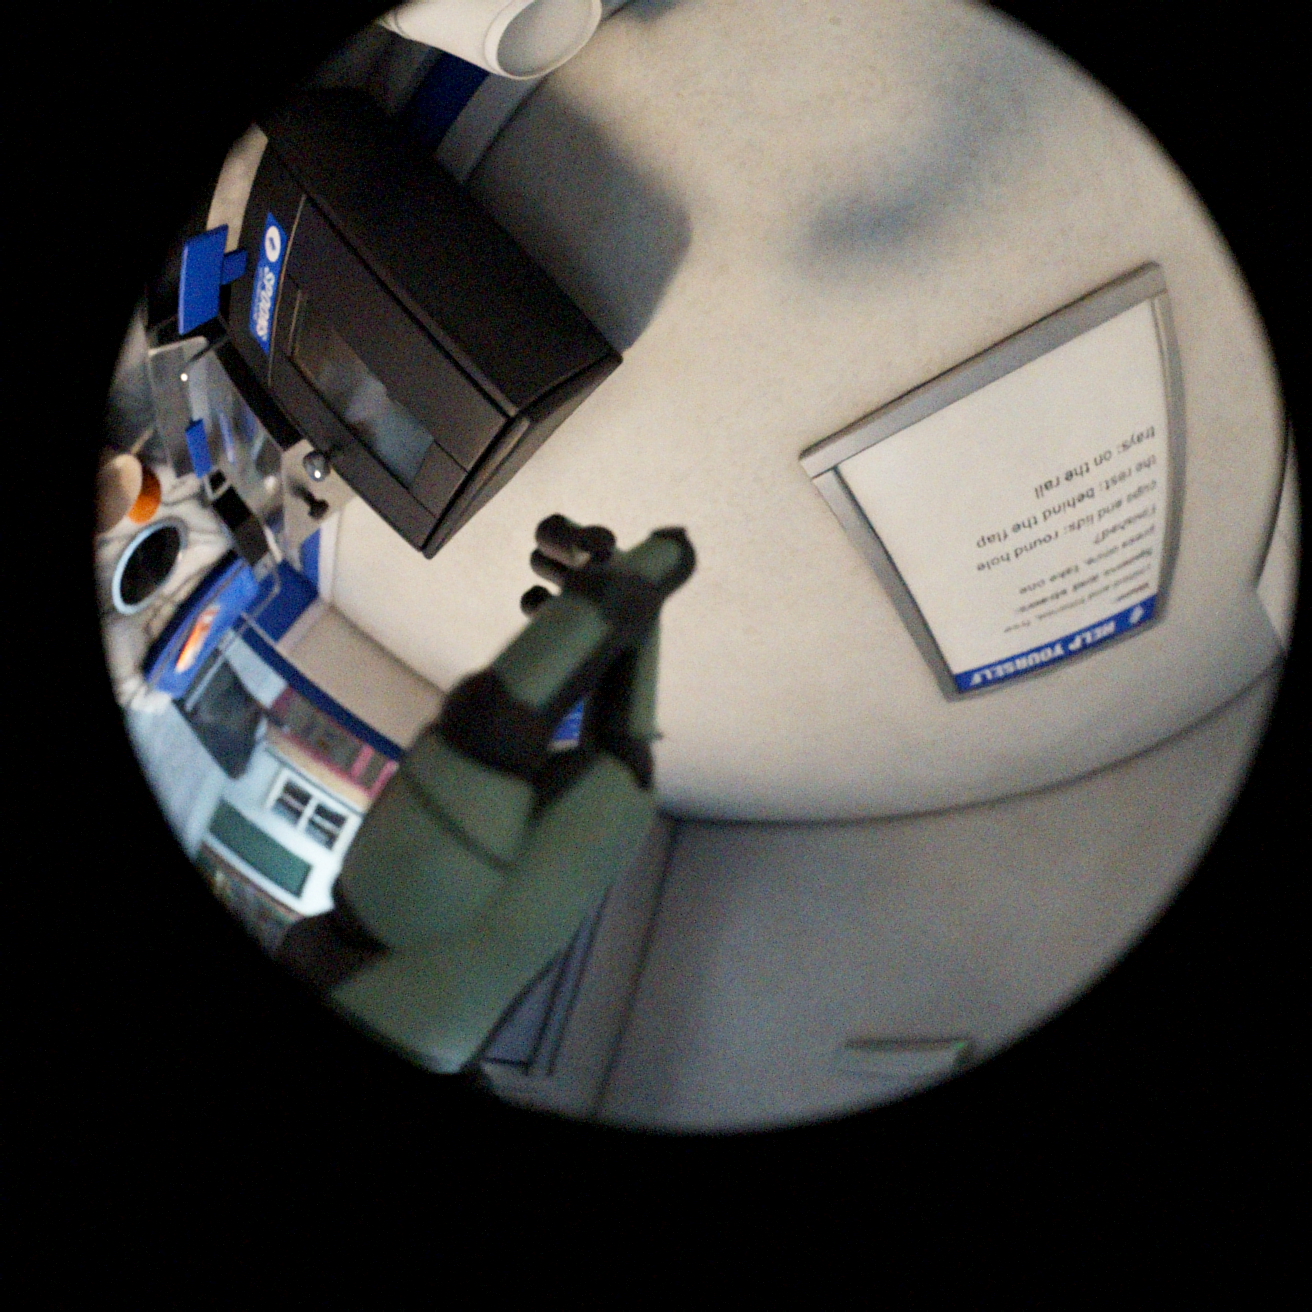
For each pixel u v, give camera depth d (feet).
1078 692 1.348
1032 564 0.975
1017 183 0.444
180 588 0.995
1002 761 1.926
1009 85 0.298
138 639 0.626
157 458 0.558
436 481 0.652
